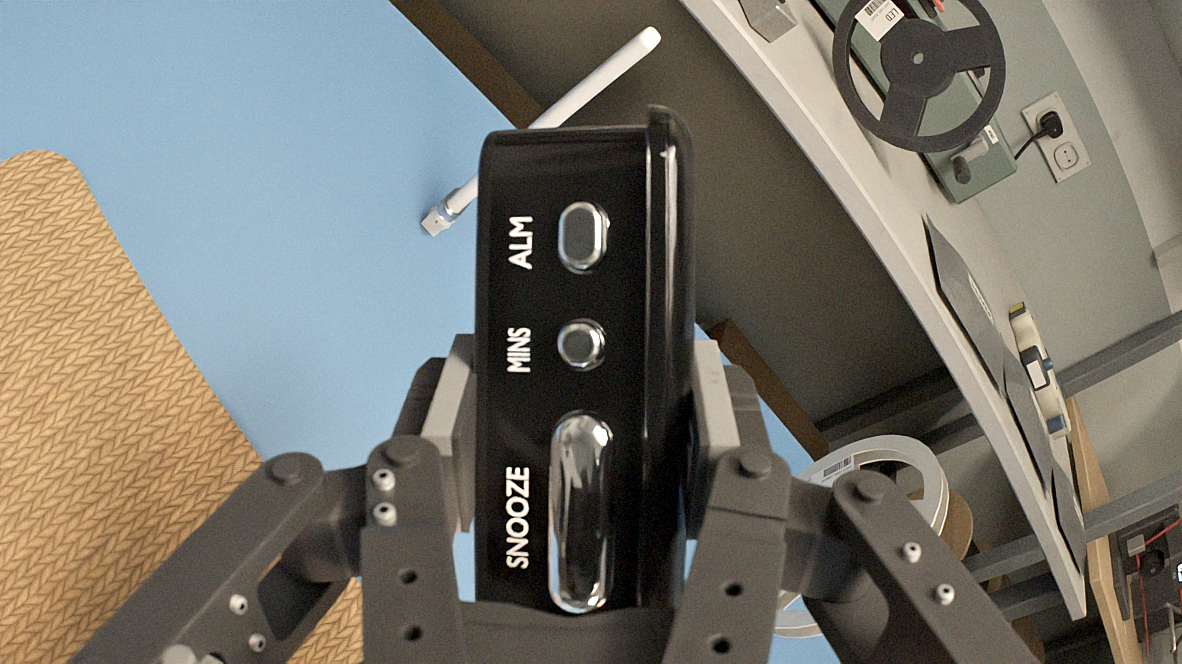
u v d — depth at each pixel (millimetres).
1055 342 1218
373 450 118
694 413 131
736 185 1296
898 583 91
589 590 133
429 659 78
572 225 133
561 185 136
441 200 454
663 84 1222
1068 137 968
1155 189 941
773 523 103
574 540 133
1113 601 985
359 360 397
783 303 1417
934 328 605
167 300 329
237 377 342
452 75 549
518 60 1284
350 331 400
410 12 1007
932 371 1337
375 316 416
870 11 603
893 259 581
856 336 1400
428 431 124
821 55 664
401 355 418
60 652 227
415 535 95
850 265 1309
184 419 310
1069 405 1200
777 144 1217
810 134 542
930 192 782
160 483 291
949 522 1347
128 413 291
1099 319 1144
